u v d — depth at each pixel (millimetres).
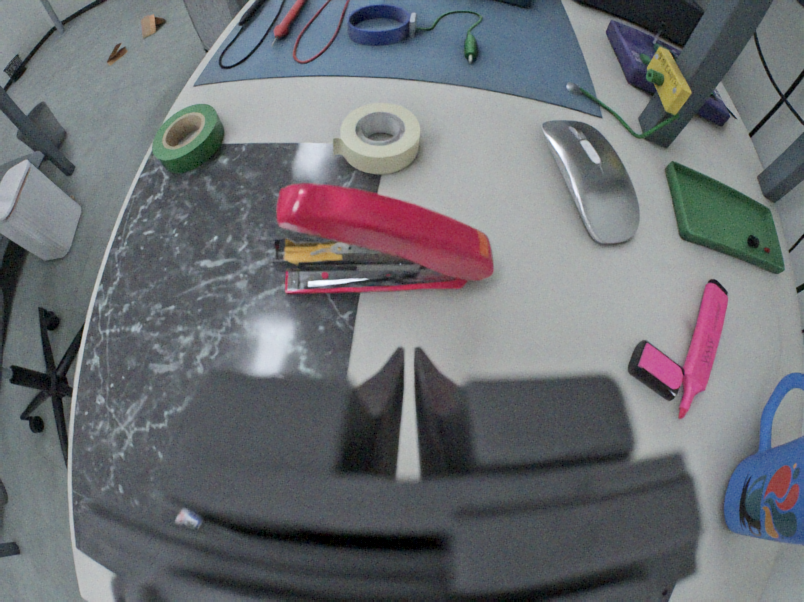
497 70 286
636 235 245
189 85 291
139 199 253
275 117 272
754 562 162
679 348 221
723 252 240
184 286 233
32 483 843
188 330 224
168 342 222
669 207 253
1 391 937
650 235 245
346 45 296
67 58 1621
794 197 262
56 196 976
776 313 228
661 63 206
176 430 207
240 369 218
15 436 890
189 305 229
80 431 203
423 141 263
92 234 1121
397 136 243
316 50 295
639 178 259
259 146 263
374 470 62
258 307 229
